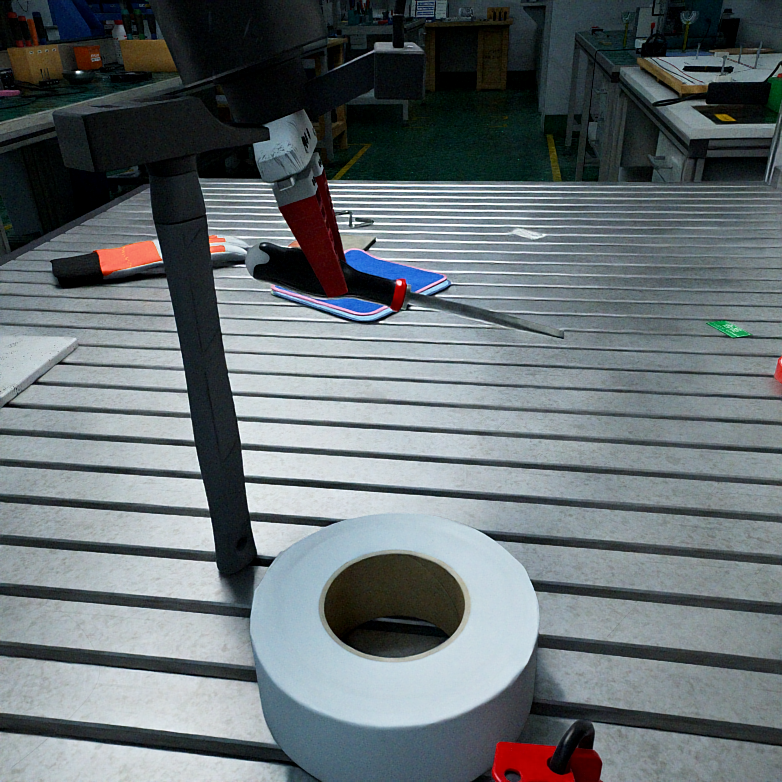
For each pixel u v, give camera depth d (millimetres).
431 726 335
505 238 1156
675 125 1815
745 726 391
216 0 423
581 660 429
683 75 2215
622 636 444
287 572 422
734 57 2629
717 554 511
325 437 651
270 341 836
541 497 568
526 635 377
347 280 541
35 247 1185
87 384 757
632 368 756
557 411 687
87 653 447
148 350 823
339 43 5272
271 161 449
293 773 373
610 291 944
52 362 788
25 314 926
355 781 356
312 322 892
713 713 397
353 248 1083
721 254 1057
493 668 360
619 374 742
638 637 444
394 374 756
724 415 667
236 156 5251
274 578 418
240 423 677
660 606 465
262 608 398
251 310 920
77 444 653
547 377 741
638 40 3236
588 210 1285
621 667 425
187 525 548
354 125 6760
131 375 769
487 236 1169
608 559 504
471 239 1157
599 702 404
